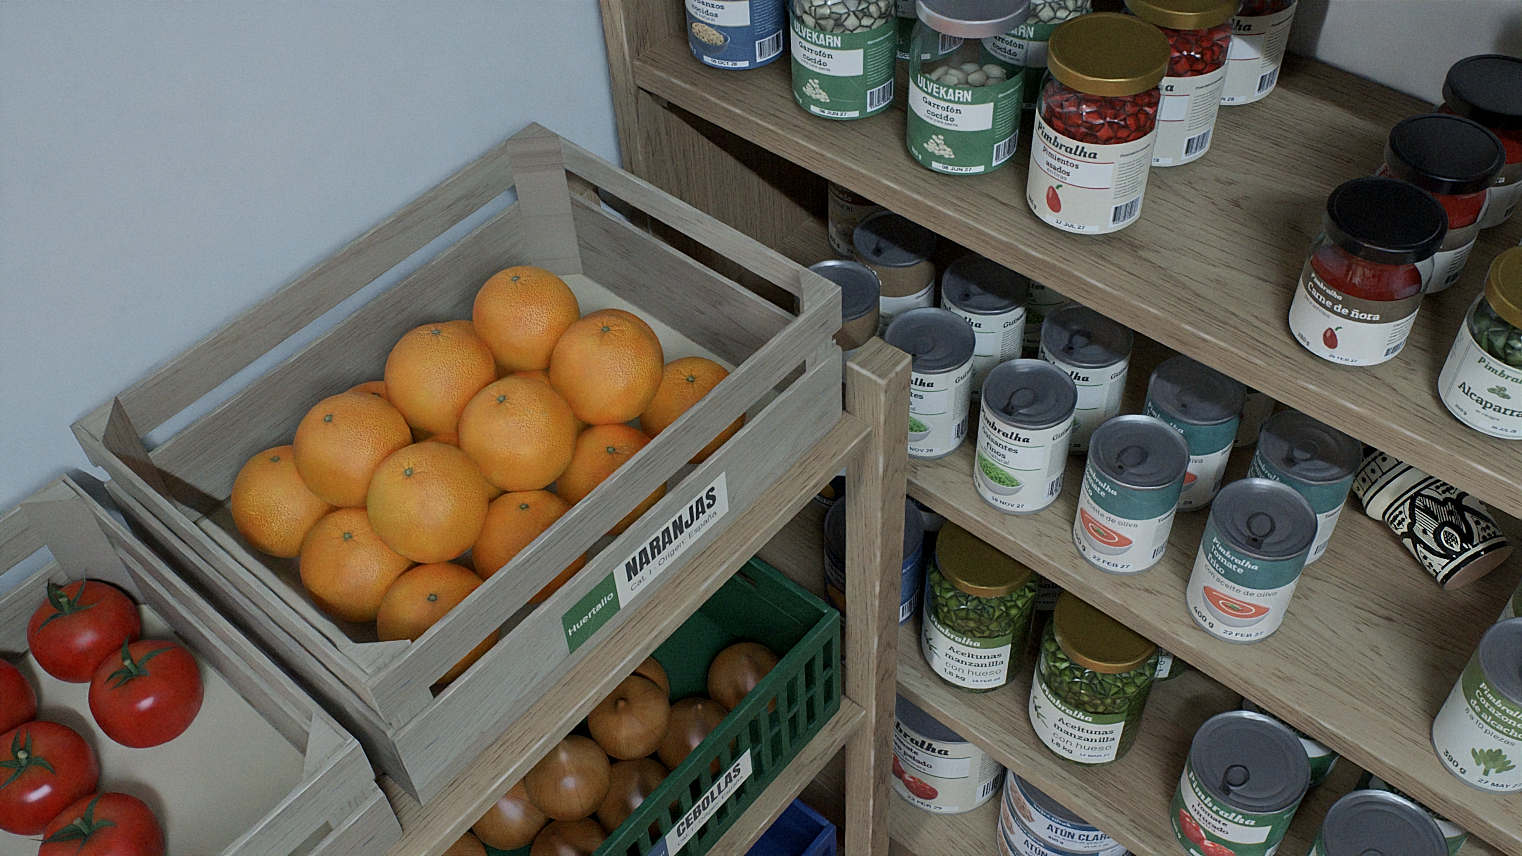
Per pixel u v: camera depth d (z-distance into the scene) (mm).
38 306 891
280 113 962
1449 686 1070
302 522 959
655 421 1001
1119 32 900
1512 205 940
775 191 1388
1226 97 1034
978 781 1681
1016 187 1009
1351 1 1051
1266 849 1283
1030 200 970
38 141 840
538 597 934
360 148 1030
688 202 1286
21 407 915
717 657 1347
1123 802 1364
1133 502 1082
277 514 952
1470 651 1089
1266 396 1186
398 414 950
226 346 970
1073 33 901
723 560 990
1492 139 866
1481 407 819
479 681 850
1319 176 1002
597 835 1225
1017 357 1262
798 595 1262
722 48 1083
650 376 971
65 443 953
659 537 932
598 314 1048
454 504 888
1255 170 1009
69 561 941
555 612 879
